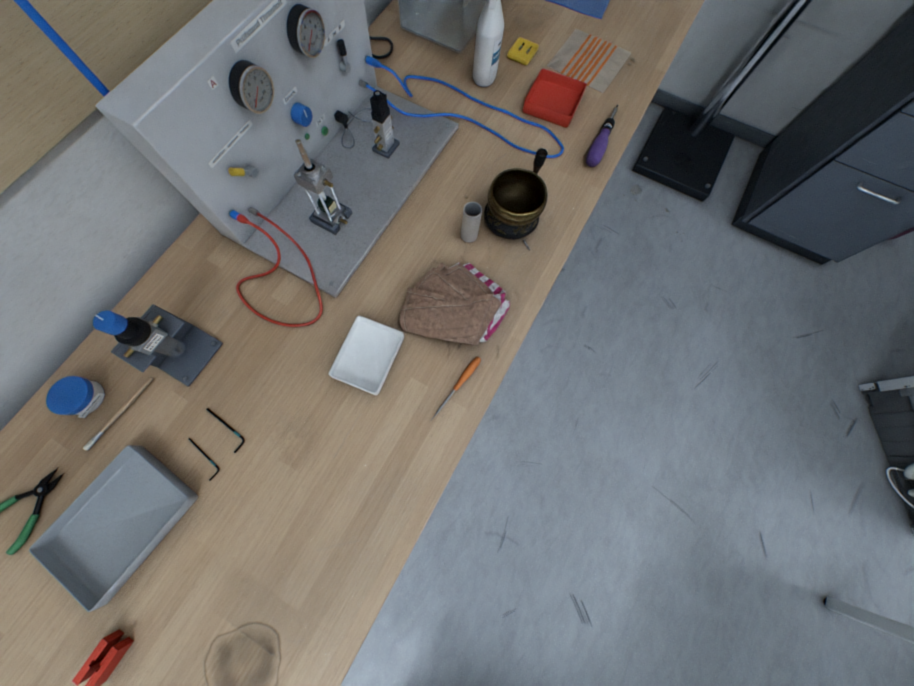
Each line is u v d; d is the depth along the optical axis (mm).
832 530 1450
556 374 1620
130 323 547
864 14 1460
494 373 698
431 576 1385
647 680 1301
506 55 942
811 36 1579
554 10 993
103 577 590
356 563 602
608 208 1878
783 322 1706
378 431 664
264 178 719
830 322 1709
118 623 574
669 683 1299
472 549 1414
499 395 1589
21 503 622
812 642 1341
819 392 1611
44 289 636
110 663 538
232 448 652
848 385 1622
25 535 600
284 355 703
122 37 551
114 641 557
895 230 1465
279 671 558
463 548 1414
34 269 609
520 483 1486
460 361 704
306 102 720
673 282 1759
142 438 655
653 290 1746
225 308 730
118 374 688
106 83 560
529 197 765
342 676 558
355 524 619
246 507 624
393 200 795
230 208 683
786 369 1640
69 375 687
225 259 761
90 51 528
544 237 786
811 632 1350
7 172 513
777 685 1302
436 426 668
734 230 1848
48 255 617
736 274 1776
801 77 1702
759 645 1336
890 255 1817
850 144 1350
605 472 1502
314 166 645
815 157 1458
